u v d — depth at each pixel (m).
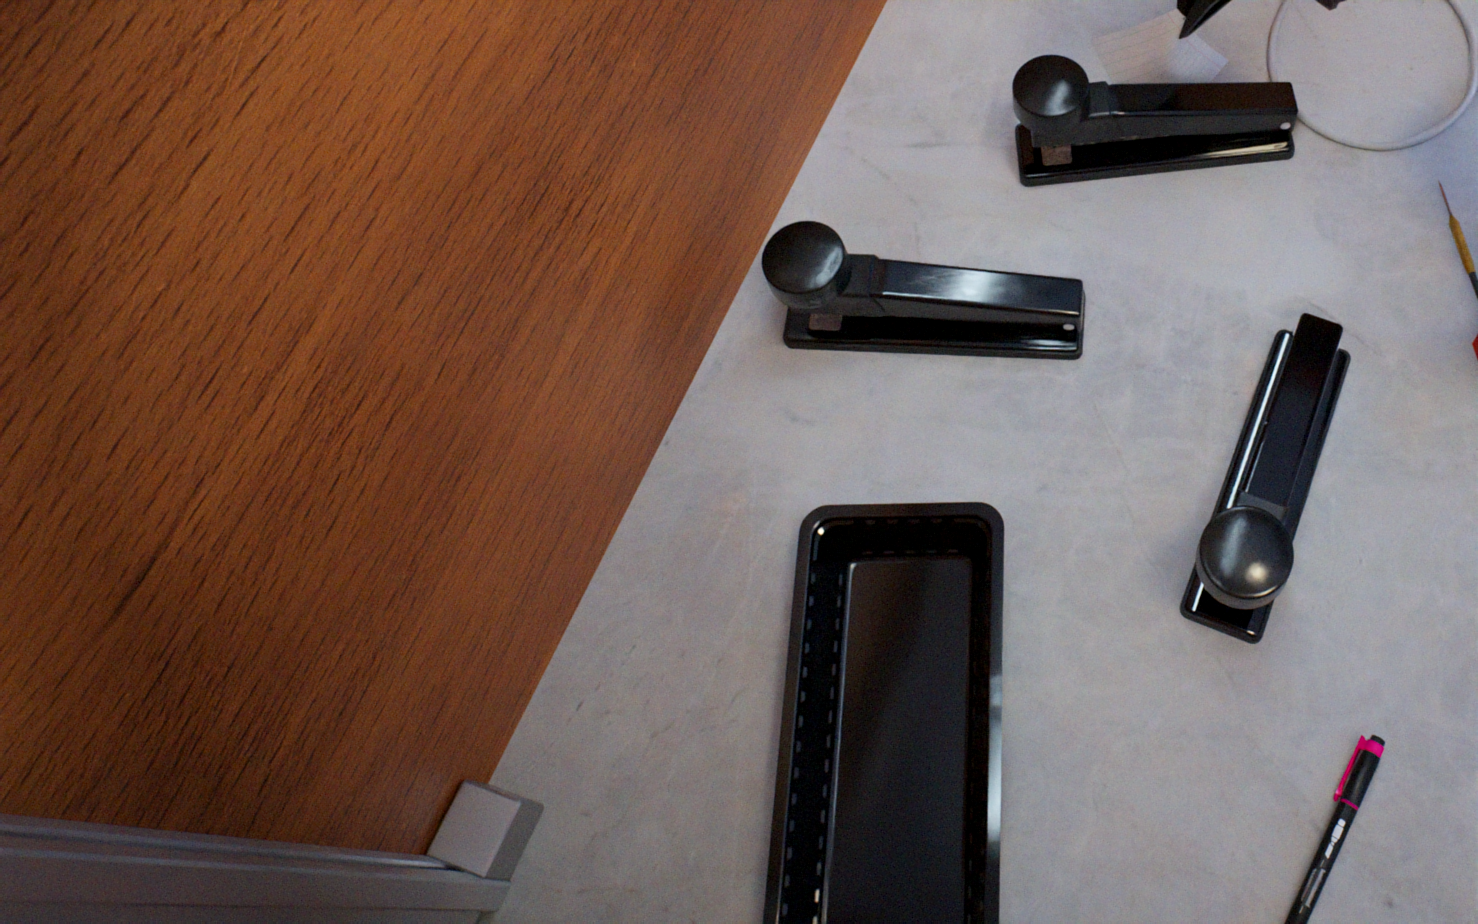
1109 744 0.718
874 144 0.923
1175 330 0.847
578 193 0.640
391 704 0.600
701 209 0.778
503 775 0.712
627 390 0.747
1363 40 0.967
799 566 0.726
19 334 0.368
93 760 0.435
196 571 0.459
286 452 0.488
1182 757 0.714
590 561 0.759
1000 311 0.802
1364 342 0.841
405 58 0.494
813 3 0.857
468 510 0.620
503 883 0.675
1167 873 0.685
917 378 0.831
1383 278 0.865
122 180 0.388
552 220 0.624
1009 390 0.826
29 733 0.407
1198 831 0.695
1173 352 0.839
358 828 0.600
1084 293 0.853
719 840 0.695
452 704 0.652
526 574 0.690
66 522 0.401
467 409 0.597
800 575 0.723
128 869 0.412
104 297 0.393
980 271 0.810
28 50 0.349
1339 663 0.739
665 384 0.794
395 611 0.584
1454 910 0.675
